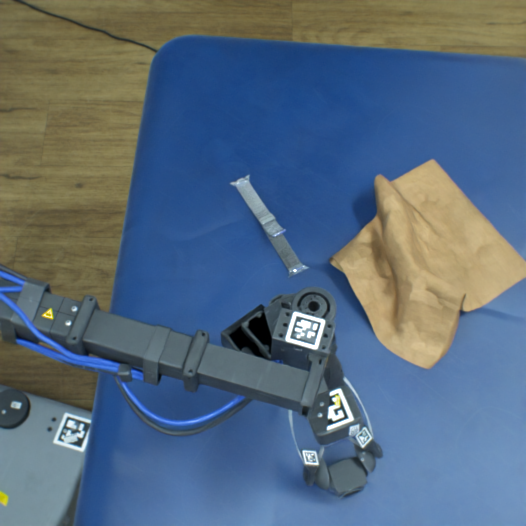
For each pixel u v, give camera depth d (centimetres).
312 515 111.5
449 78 143.1
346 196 132.6
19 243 205.0
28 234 206.1
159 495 112.4
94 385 189.9
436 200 131.0
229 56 144.5
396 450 115.3
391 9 238.7
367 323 123.3
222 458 114.5
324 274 126.7
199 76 142.5
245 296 124.9
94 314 84.6
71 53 230.3
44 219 208.0
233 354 83.2
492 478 114.0
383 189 125.5
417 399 118.4
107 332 83.7
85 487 114.5
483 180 134.3
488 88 142.3
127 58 229.8
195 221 130.4
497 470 114.5
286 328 82.9
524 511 112.2
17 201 210.1
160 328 83.8
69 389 189.4
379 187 126.0
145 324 84.2
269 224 129.1
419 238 127.0
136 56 230.2
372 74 143.2
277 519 111.2
